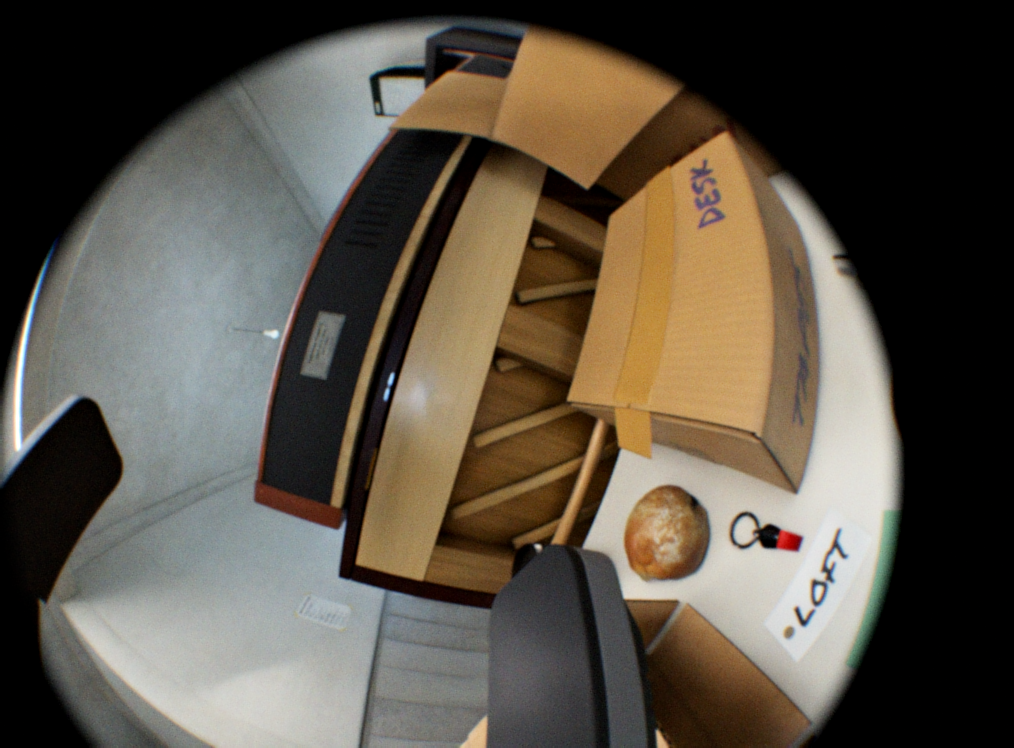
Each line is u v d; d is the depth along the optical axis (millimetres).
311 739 616
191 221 690
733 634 115
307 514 361
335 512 364
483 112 173
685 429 138
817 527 66
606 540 334
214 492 2003
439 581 426
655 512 206
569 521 427
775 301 52
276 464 342
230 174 673
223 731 445
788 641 59
